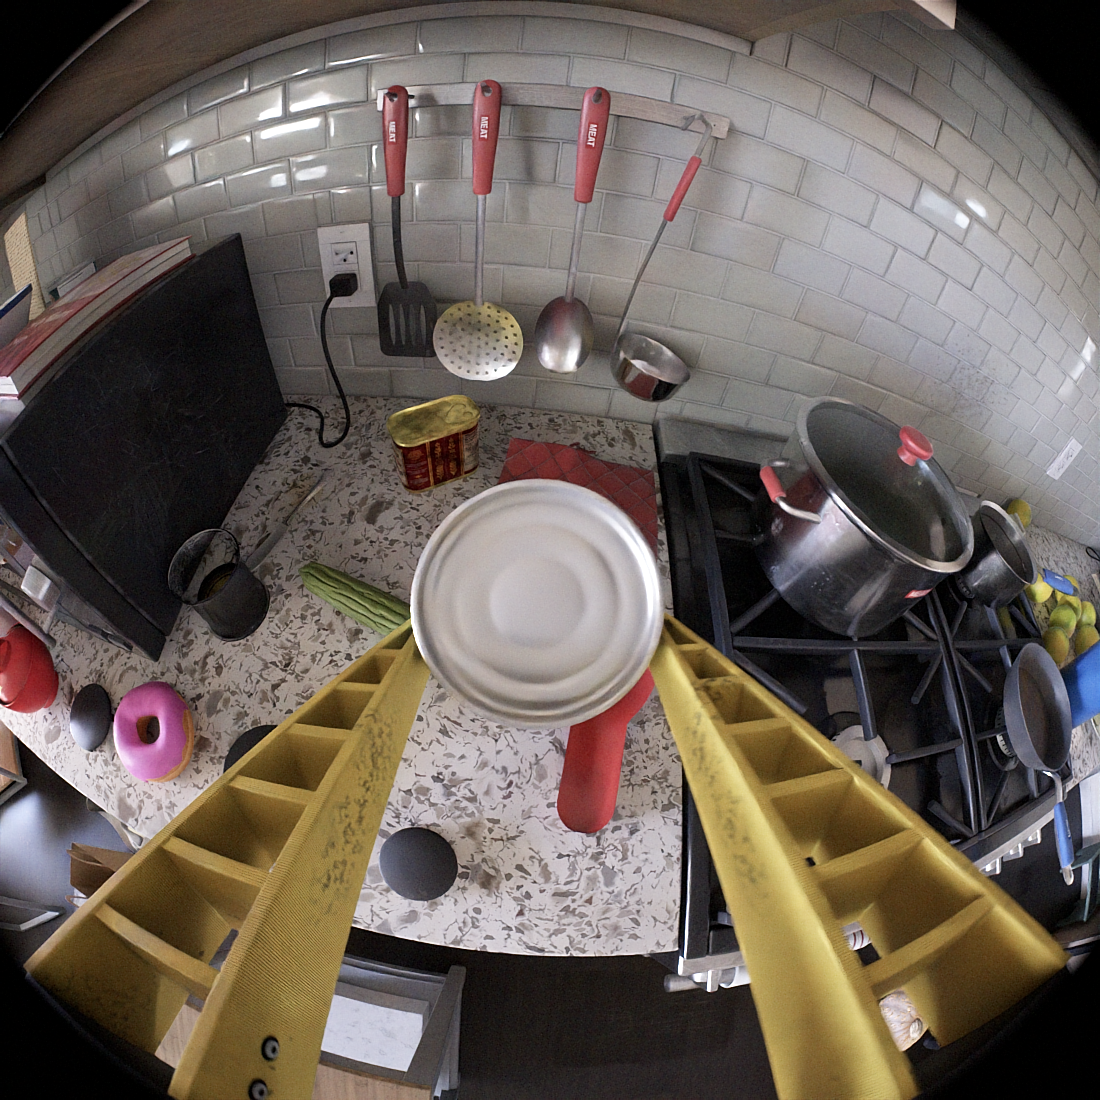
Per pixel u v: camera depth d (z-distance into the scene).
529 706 0.092
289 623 0.399
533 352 0.552
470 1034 0.649
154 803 0.260
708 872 0.293
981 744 0.367
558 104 0.296
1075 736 0.335
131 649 0.306
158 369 0.290
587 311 0.448
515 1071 0.575
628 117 0.302
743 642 0.397
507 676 0.094
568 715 0.091
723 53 0.224
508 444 0.577
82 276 0.276
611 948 0.254
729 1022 0.668
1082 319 0.273
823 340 0.480
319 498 0.496
